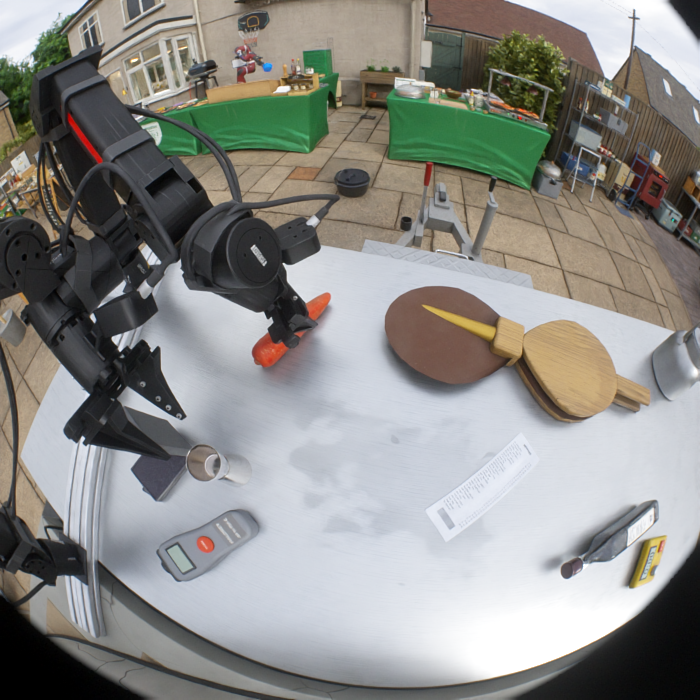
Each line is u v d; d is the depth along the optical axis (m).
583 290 1.627
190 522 0.245
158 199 0.216
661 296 1.464
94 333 0.194
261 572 0.208
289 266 0.517
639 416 0.245
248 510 0.263
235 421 0.340
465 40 3.990
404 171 2.751
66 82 0.131
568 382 0.290
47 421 0.306
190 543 0.204
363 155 3.040
